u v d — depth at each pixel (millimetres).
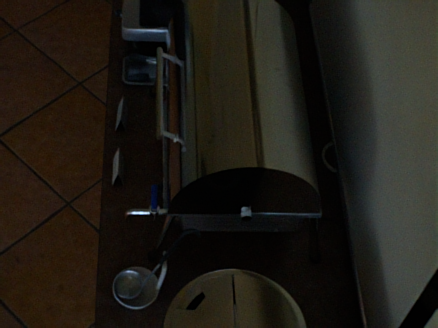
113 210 2077
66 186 3070
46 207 3002
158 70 1943
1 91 3327
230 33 1932
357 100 2015
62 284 2813
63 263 2864
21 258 2858
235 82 1833
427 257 1504
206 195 1763
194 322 1621
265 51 1924
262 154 1709
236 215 1846
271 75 1881
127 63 2397
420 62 1564
